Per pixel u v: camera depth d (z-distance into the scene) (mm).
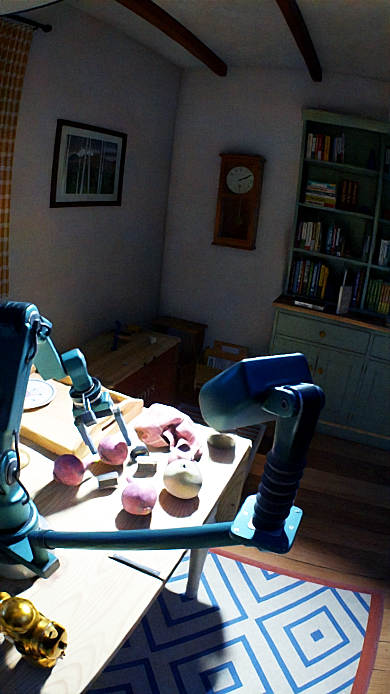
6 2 314
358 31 1338
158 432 976
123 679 918
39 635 349
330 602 1268
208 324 3081
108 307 2534
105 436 973
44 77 1424
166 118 2525
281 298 2456
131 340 2432
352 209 2215
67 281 2087
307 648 1064
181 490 779
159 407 1103
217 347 2895
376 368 2225
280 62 2087
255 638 1120
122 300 2673
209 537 361
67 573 585
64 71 1516
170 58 2244
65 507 742
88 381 771
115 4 1357
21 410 555
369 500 1880
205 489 849
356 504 1853
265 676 958
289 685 913
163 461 931
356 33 1368
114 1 1320
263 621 1196
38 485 789
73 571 592
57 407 1087
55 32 1334
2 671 367
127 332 2560
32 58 1303
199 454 944
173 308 3161
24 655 367
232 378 313
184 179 2784
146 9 1335
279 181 2519
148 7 1338
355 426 2387
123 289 2650
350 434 2417
